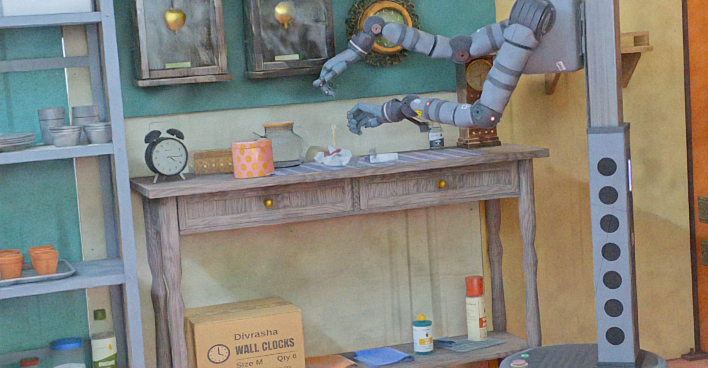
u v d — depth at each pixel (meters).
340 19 3.853
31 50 3.587
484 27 3.658
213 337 3.517
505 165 3.738
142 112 3.687
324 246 3.915
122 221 3.398
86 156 3.660
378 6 3.805
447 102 3.449
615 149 3.378
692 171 4.322
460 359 3.744
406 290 4.015
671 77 4.251
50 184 3.636
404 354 3.763
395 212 3.980
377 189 3.622
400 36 3.617
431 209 4.018
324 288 3.927
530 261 3.778
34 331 3.659
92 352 3.611
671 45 4.240
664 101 4.251
